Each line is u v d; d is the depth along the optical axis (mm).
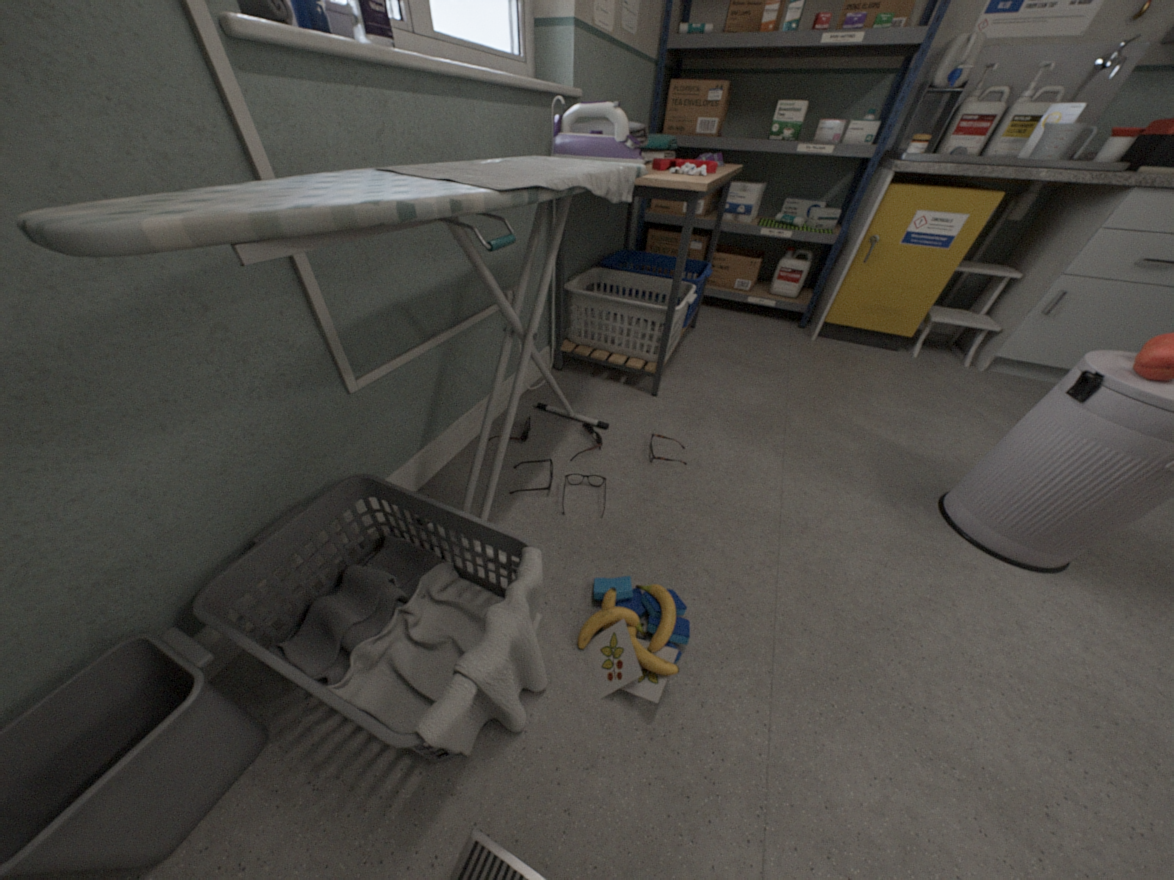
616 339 1779
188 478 706
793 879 650
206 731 625
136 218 325
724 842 680
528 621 718
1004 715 850
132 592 682
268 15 656
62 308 521
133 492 643
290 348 799
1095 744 817
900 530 1238
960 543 1208
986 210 1790
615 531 1188
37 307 503
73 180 500
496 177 656
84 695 610
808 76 2146
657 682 811
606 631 907
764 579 1081
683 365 2047
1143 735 834
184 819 643
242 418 757
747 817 705
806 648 941
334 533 954
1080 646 975
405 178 609
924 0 1856
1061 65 1803
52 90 468
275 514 877
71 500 582
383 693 824
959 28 1860
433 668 865
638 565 1099
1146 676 927
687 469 1419
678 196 1303
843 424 1683
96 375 567
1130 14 1667
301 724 785
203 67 574
